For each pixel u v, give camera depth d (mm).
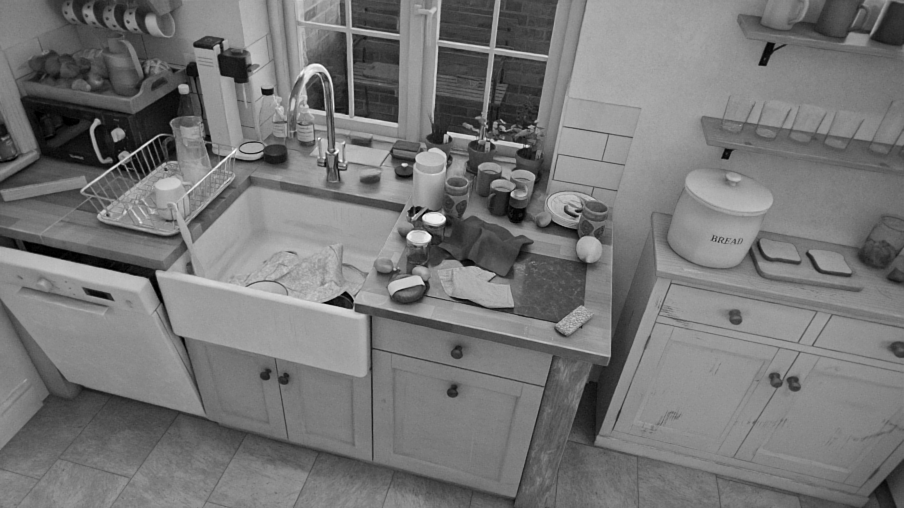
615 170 1984
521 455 1886
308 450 2246
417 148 2214
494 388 1727
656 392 2117
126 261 1726
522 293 1670
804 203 1906
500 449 1903
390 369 1786
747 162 1871
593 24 1736
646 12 1684
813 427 2041
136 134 1934
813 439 2074
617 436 2293
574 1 1879
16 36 1930
